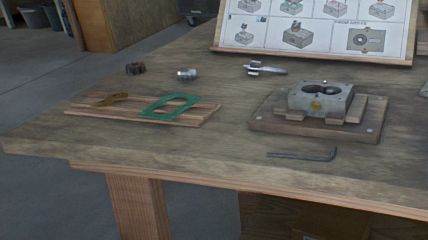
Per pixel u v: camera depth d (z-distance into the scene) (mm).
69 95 2701
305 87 764
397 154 657
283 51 1017
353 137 686
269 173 641
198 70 973
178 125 752
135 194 897
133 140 714
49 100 2649
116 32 3342
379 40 982
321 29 1017
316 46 1013
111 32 3294
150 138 717
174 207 1747
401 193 595
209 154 669
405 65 971
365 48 986
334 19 1014
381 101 779
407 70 945
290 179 636
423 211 686
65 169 2011
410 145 679
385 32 982
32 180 1952
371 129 689
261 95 849
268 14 1054
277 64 994
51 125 770
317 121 718
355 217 1289
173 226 1656
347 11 1010
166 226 956
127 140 715
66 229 1675
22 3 4113
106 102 807
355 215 1296
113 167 821
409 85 876
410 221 1364
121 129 747
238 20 1070
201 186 1855
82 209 1767
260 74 943
